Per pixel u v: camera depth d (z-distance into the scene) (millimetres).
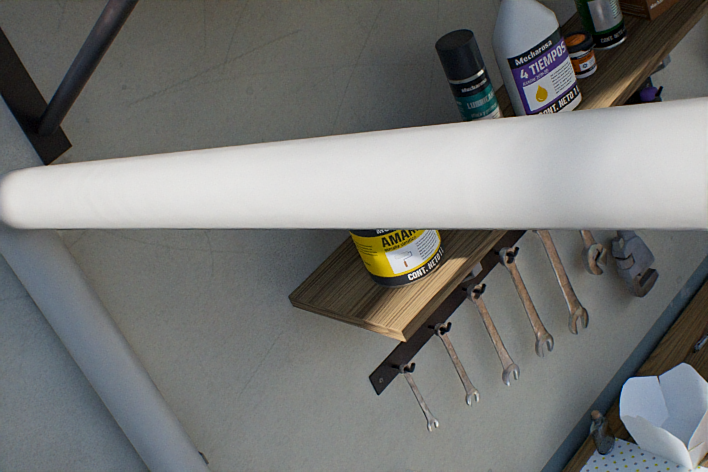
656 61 1805
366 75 1690
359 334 1770
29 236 1271
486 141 643
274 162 805
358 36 1667
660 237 2325
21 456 1400
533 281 2054
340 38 1643
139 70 1424
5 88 1300
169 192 914
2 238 1264
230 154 863
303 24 1592
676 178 538
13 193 1168
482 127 656
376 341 1799
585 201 586
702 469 2060
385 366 1816
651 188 551
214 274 1557
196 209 891
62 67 1352
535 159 607
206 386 1580
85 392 1448
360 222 749
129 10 1032
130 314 1475
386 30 1703
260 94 1561
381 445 1847
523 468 2128
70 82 1186
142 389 1412
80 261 1412
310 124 1631
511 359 1984
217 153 882
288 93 1594
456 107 1837
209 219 889
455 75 1641
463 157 651
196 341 1555
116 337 1376
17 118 1317
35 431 1408
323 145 771
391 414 1851
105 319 1362
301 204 780
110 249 1438
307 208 777
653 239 2308
